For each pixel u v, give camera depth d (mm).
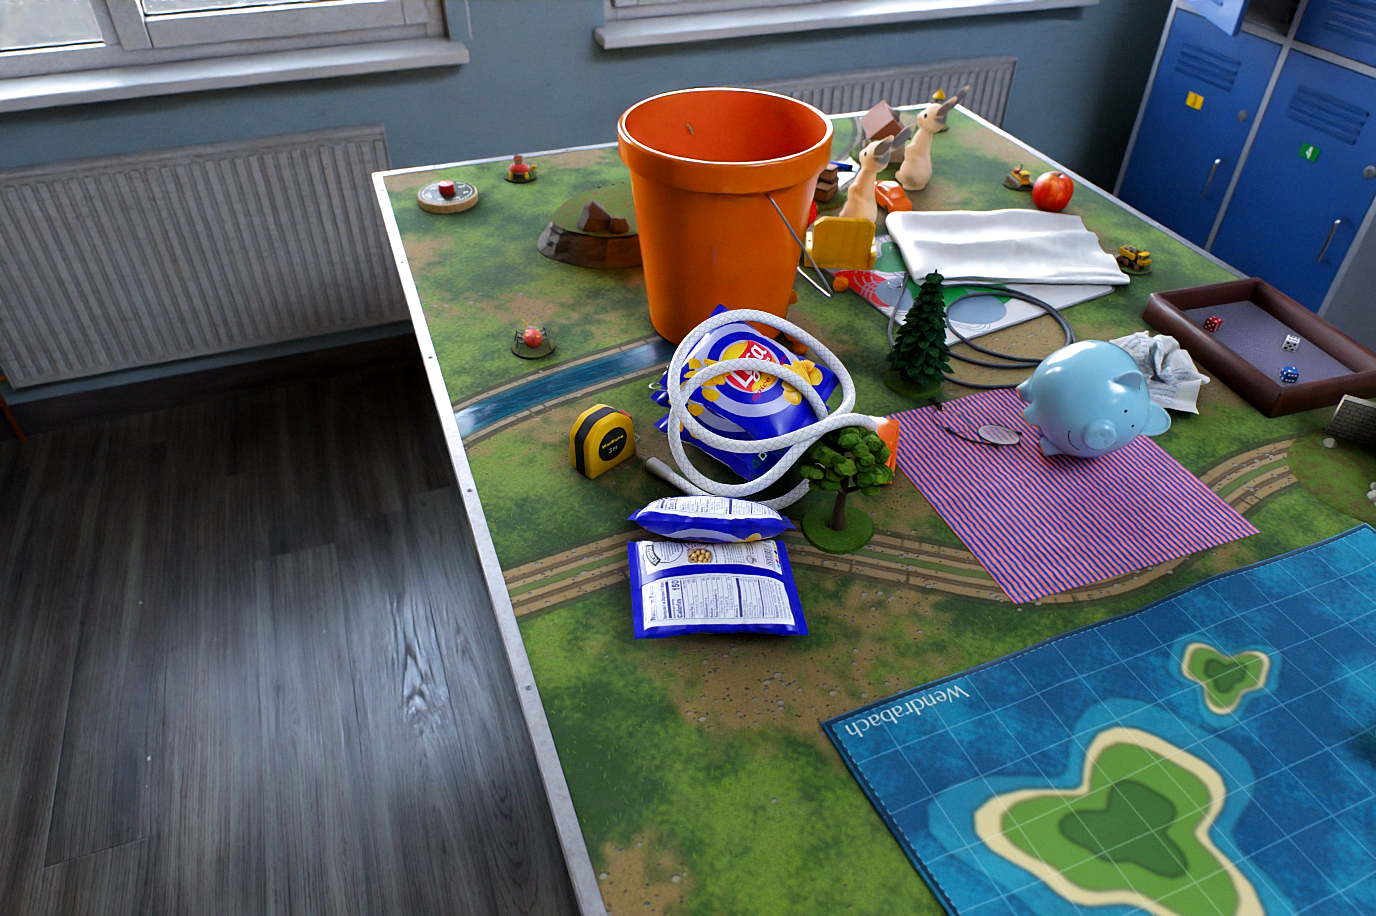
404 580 2141
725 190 1053
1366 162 2179
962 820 733
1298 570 944
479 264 1427
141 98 2154
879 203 1599
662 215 1118
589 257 1421
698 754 779
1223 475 1065
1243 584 928
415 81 2345
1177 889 691
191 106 2201
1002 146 1828
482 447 1087
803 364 1005
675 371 975
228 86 2124
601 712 809
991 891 688
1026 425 1131
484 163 1728
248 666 1948
